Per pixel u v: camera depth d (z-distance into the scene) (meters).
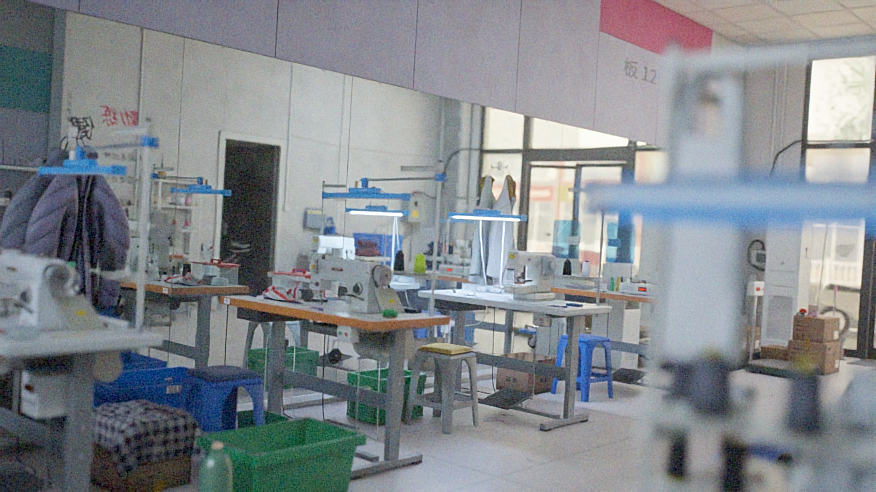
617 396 6.453
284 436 3.865
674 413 1.328
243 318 4.525
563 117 7.500
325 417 5.223
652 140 8.739
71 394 2.967
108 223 4.201
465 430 5.095
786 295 9.487
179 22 4.656
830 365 8.168
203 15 4.764
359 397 4.401
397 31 5.909
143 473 3.595
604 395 6.464
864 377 1.398
